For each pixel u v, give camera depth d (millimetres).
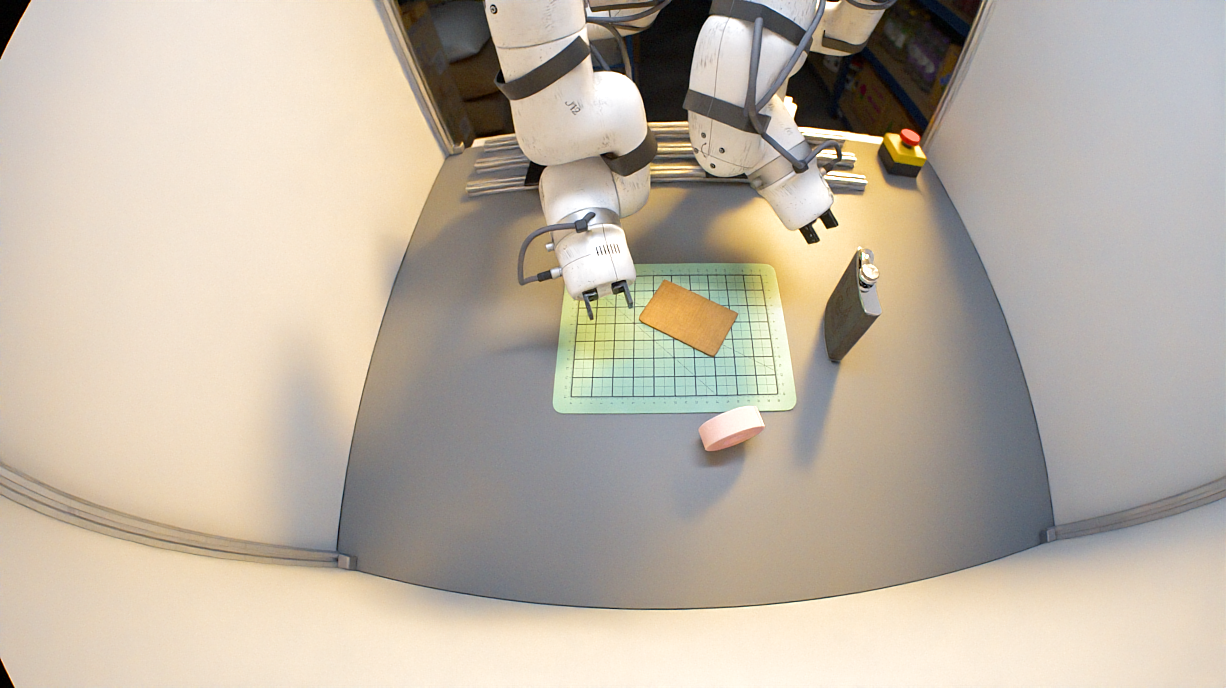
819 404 484
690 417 487
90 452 114
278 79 288
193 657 67
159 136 159
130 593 73
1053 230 390
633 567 417
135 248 162
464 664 175
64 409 91
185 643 72
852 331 436
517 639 244
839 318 467
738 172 375
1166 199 181
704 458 465
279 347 361
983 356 497
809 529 422
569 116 317
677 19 2750
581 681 172
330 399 450
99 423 128
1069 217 354
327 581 303
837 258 577
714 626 305
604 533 434
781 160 370
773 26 252
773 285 557
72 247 92
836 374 499
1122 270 273
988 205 530
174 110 166
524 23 236
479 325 555
